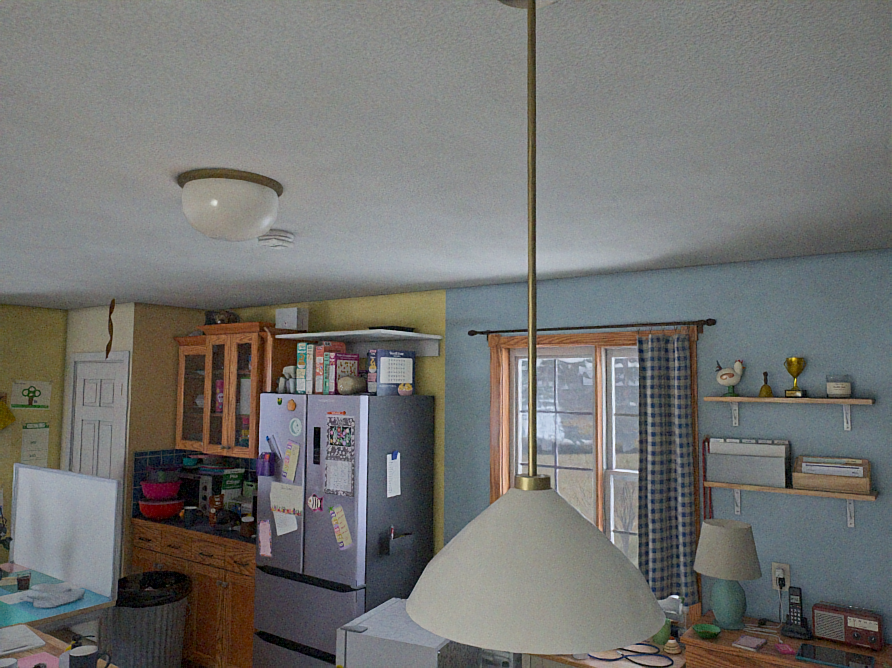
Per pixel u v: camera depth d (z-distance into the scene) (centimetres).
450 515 399.6
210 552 431.5
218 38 114.4
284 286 406.5
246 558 411.1
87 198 214.8
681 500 310.1
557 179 191.2
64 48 118.2
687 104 139.6
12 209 229.3
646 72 125.5
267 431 395.3
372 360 379.2
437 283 389.7
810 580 290.3
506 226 248.3
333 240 274.9
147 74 127.9
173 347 515.2
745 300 312.8
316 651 367.5
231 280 384.3
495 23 108.9
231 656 414.6
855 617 267.6
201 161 178.0
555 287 369.6
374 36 113.3
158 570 462.7
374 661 274.7
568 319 363.9
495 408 384.4
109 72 127.2
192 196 186.8
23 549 419.1
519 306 381.9
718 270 320.7
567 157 172.7
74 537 383.8
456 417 401.7
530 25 94.9
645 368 336.7
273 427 392.5
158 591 401.8
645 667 285.8
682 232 255.8
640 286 342.1
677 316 330.4
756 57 119.5
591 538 84.5
